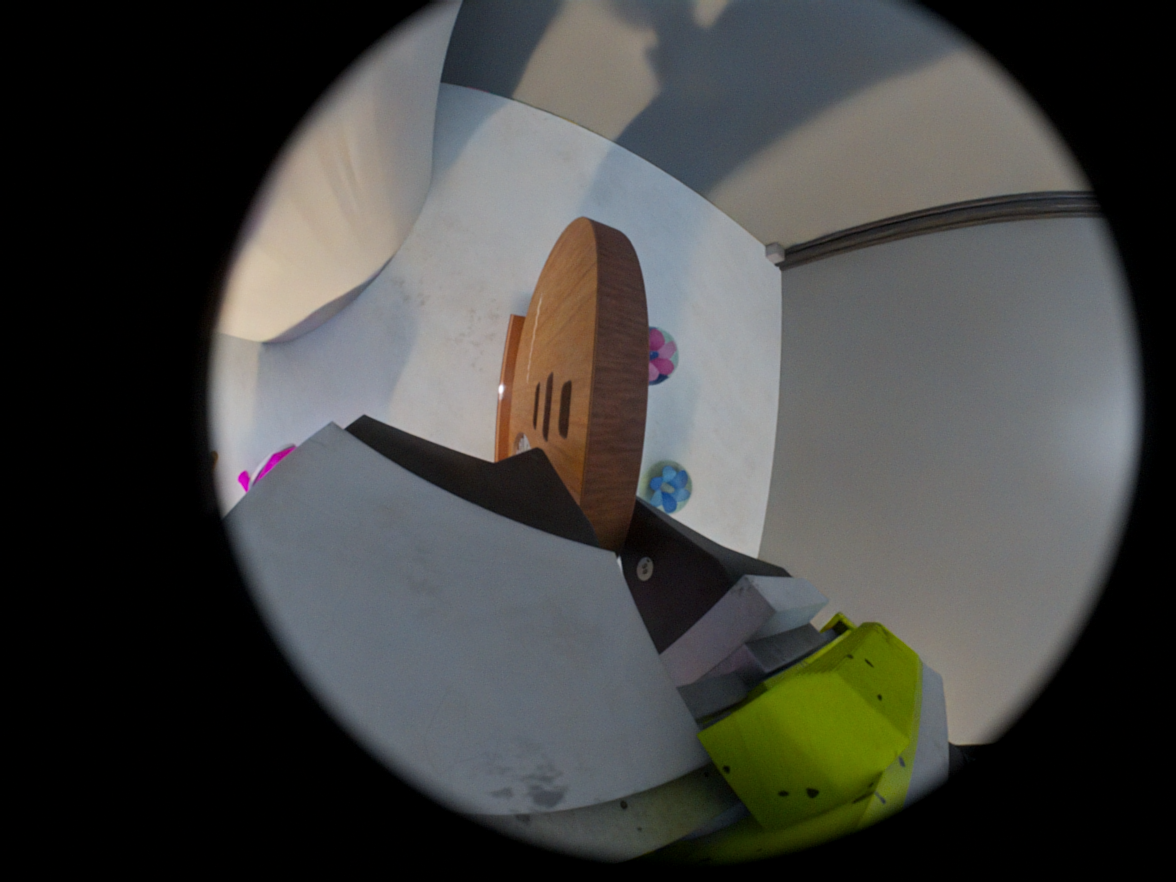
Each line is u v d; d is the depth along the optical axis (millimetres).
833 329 412
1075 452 99
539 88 169
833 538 358
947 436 256
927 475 270
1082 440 92
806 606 50
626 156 282
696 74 165
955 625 172
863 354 368
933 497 257
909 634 218
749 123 223
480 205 185
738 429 409
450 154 153
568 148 233
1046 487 129
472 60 100
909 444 298
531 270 225
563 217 240
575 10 77
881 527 305
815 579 361
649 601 62
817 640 53
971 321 235
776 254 454
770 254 460
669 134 255
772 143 247
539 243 228
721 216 396
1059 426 125
